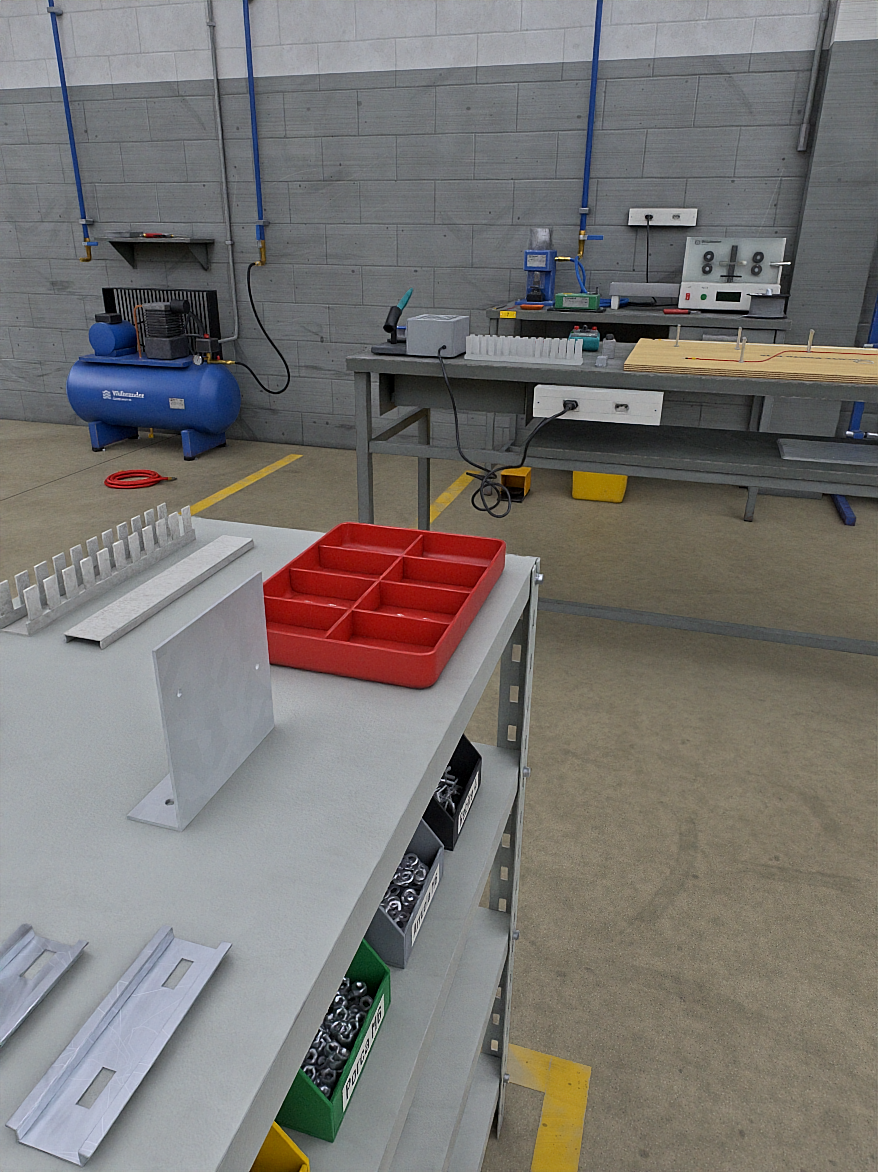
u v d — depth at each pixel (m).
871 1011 1.285
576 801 1.756
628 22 3.460
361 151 3.985
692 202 3.644
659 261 3.775
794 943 1.407
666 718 2.064
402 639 0.612
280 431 4.709
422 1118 0.748
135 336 4.484
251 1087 0.296
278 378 4.584
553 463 2.041
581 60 3.564
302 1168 0.453
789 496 3.857
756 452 2.006
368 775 0.468
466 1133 0.987
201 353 4.493
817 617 2.626
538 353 2.008
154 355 4.301
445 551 0.771
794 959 1.376
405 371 2.045
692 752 1.928
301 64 3.915
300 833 0.422
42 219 4.648
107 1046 0.309
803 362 1.948
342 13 3.777
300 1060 0.334
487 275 4.030
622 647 2.420
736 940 1.412
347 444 4.612
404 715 0.527
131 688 0.555
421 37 3.717
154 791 0.450
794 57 3.336
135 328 4.737
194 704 0.419
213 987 0.335
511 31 3.602
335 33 3.818
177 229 4.426
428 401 2.236
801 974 1.348
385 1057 0.550
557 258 3.750
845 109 3.231
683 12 3.390
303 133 4.035
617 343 2.409
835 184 3.335
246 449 4.603
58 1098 0.291
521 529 3.389
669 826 1.684
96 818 0.431
